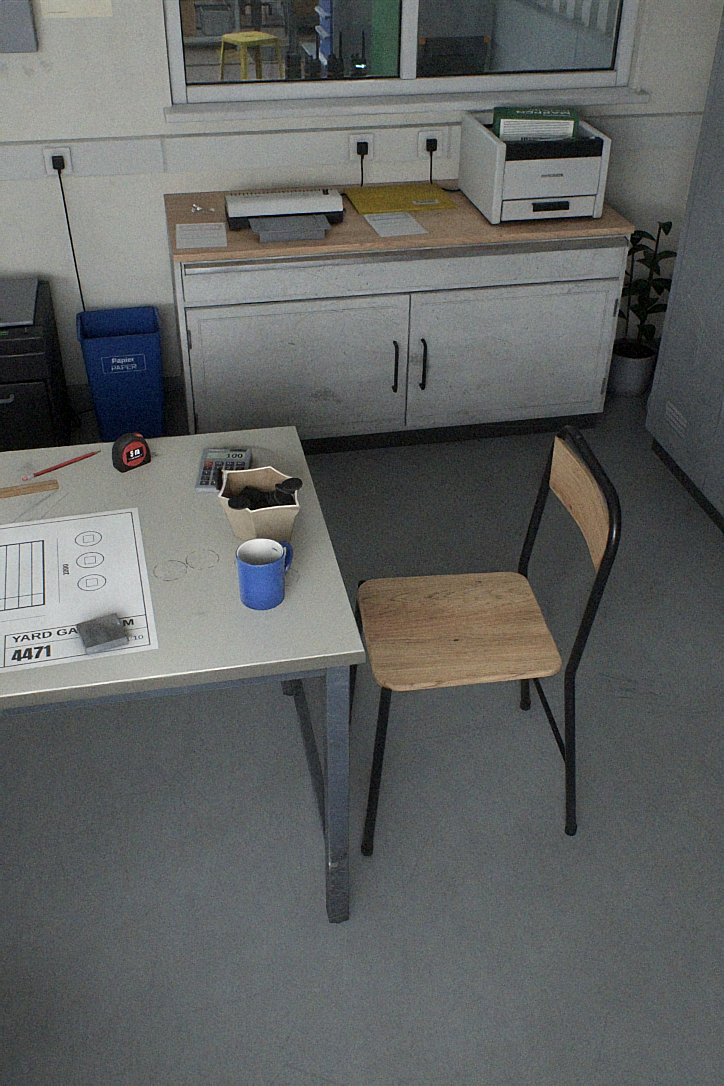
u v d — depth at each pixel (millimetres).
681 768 2460
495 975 2023
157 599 1779
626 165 3836
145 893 2170
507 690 2673
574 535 3241
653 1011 1965
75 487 2067
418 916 2129
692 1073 1869
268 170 3598
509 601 2239
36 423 3282
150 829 2305
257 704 2626
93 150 3405
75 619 1732
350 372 3422
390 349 3403
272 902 2154
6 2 3081
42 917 2122
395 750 2502
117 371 3532
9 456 2163
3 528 1945
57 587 1803
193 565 1859
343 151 3561
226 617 1741
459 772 2446
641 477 3522
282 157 3533
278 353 3335
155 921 2116
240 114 3392
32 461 2147
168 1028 1932
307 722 2346
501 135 3327
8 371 3166
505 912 2138
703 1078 1862
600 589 1923
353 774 2439
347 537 3224
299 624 1727
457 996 1987
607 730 2560
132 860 2237
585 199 3324
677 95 3726
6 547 1897
